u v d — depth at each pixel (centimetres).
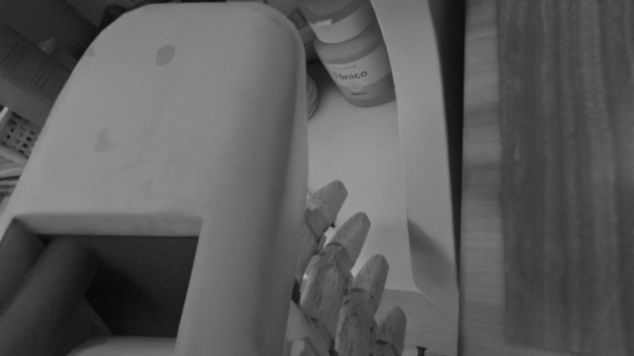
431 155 16.8
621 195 9.2
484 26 14.0
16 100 34.1
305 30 32.6
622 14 11.5
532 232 9.8
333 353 9.6
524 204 10.2
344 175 27.6
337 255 13.7
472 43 13.9
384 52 25.3
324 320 10.3
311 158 29.9
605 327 8.2
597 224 9.2
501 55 12.9
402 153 17.4
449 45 18.1
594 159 9.9
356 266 23.7
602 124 10.2
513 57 12.6
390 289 22.1
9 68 30.5
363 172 26.9
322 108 32.1
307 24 32.9
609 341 8.0
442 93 16.1
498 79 12.6
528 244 9.7
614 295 8.4
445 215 16.8
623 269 8.5
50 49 42.3
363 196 25.9
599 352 8.0
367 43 24.4
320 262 13.4
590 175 9.8
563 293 8.8
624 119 10.0
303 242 11.6
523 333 8.8
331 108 31.6
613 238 8.9
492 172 11.2
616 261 8.6
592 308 8.4
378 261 16.3
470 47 13.9
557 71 11.6
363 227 16.3
